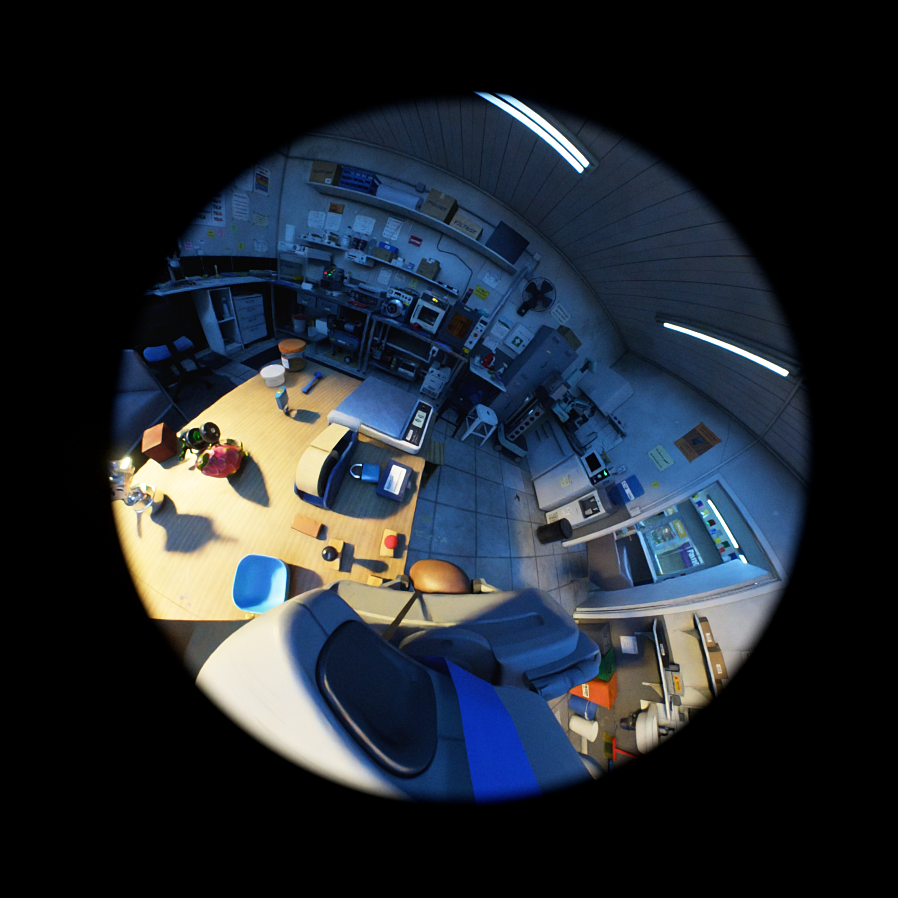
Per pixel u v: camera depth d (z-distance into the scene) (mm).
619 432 1643
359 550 273
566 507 1842
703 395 699
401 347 2125
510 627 70
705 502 1433
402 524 361
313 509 262
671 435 1033
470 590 137
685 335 556
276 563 157
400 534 344
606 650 620
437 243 1067
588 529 1683
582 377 2261
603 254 638
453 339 1639
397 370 1936
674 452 974
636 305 848
